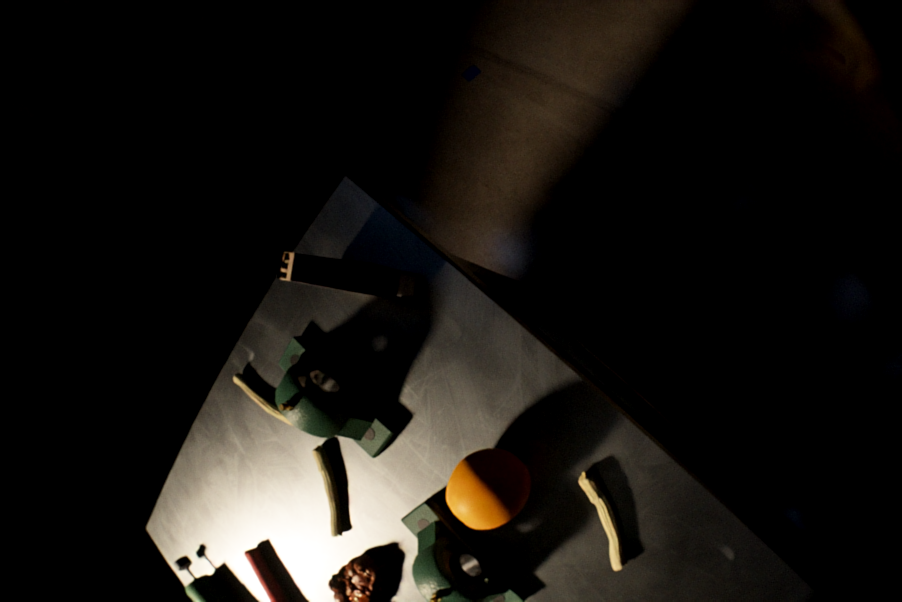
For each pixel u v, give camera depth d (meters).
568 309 1.183
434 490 0.381
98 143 2.321
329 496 0.405
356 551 0.405
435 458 0.383
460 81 1.347
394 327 0.406
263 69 1.333
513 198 1.260
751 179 1.011
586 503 0.332
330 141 1.506
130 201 2.011
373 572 0.372
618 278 1.141
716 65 1.053
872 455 0.767
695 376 1.042
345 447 0.416
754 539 0.270
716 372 1.020
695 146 1.078
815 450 0.867
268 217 1.580
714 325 1.034
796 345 0.932
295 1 1.678
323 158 1.509
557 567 0.333
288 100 1.522
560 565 0.333
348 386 0.410
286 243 1.537
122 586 1.538
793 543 0.718
